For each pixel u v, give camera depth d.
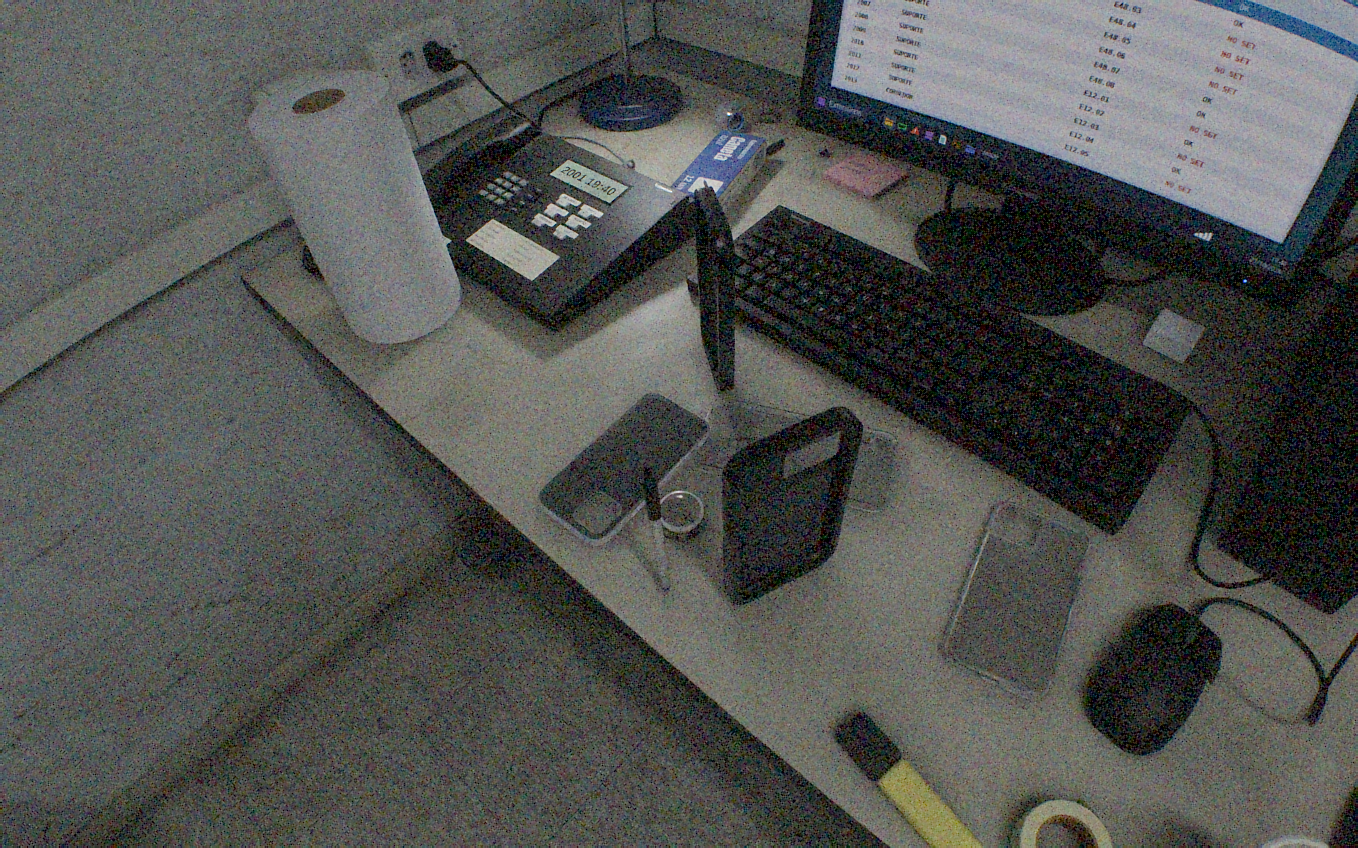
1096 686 0.432
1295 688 0.431
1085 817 0.380
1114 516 0.509
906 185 0.840
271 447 0.974
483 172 0.835
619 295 0.733
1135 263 0.728
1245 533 0.478
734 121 0.944
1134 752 0.413
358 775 1.124
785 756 0.434
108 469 0.801
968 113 0.634
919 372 0.604
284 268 0.803
